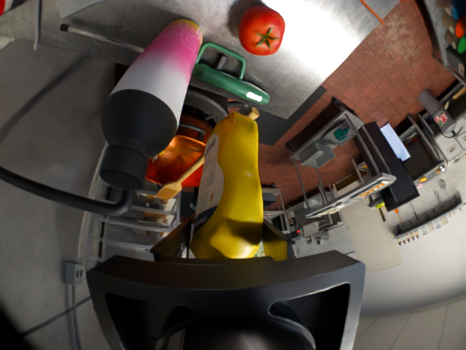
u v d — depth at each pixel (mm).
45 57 231
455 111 1715
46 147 335
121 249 1061
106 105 75
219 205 119
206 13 182
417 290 1423
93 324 411
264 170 2483
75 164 588
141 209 1013
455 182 1566
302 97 325
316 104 1598
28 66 174
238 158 161
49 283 210
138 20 163
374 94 1586
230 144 168
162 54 109
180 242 93
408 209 2115
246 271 51
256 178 150
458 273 1023
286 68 270
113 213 244
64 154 472
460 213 1368
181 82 117
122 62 201
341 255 58
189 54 141
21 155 203
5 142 135
